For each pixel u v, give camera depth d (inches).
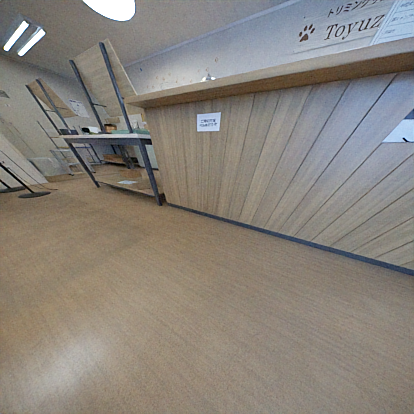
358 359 15.09
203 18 57.72
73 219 40.83
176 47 73.85
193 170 34.58
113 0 48.28
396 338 16.90
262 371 14.06
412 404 12.48
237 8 53.13
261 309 19.49
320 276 24.92
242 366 14.34
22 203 50.23
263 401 12.39
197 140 28.68
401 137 19.92
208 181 34.57
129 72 95.10
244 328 17.38
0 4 54.59
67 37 70.58
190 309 19.22
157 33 66.21
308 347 15.88
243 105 21.12
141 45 74.53
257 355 15.14
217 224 40.68
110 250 29.40
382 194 20.01
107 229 36.59
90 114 133.14
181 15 56.71
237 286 22.63
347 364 14.71
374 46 11.38
